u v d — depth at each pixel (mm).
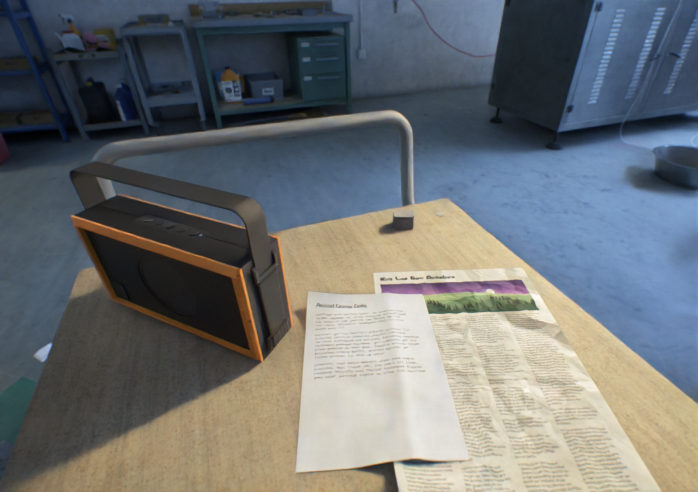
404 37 4165
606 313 1520
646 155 2867
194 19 3106
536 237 1972
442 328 450
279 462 327
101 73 3402
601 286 1654
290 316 440
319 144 3125
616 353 418
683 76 3021
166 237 381
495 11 4370
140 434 348
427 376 395
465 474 317
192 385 390
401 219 619
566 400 372
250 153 2974
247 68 3787
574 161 2786
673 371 1294
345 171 2677
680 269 1745
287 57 3862
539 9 2791
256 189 2457
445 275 531
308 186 2487
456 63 4533
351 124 672
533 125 3478
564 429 348
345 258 566
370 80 4279
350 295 489
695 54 2943
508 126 3462
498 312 471
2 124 3098
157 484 313
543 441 339
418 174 2625
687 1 2654
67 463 327
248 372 402
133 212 423
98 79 3416
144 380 395
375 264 554
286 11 3439
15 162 2864
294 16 3275
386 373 398
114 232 394
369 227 637
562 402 370
